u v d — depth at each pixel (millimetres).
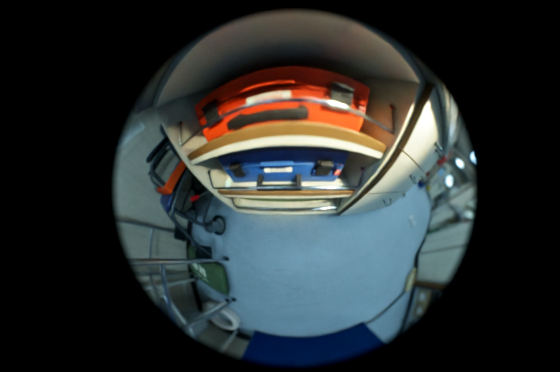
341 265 399
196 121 109
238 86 67
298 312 162
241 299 186
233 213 588
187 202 451
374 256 375
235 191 323
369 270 313
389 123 89
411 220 390
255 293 263
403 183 203
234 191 323
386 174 171
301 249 483
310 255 460
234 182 365
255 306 167
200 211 559
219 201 631
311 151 246
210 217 546
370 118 85
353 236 503
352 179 344
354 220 564
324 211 509
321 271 392
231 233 507
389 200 376
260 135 143
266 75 61
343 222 564
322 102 86
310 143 163
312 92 104
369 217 563
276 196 348
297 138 154
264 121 122
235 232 515
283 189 309
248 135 139
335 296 240
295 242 507
